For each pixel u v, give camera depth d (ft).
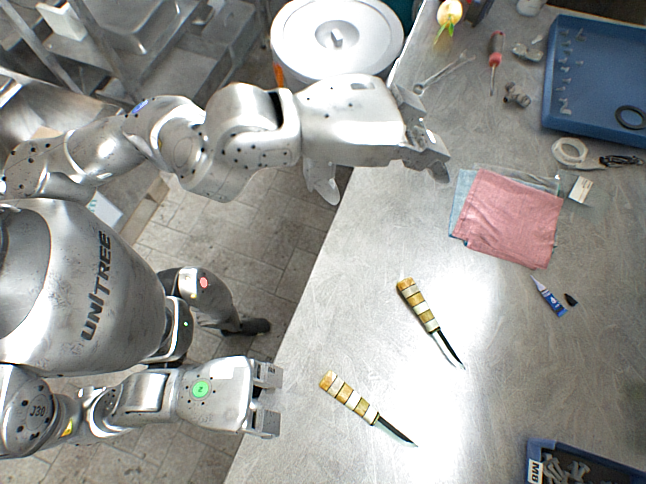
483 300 2.129
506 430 1.856
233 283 5.034
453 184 2.453
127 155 1.342
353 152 0.882
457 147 2.579
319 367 1.967
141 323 1.746
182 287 2.625
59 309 1.256
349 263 2.213
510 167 2.514
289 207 5.533
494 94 2.786
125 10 4.044
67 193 1.437
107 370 1.596
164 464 4.160
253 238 5.315
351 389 1.887
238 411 1.306
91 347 1.377
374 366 1.973
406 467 1.785
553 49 2.837
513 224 2.271
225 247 5.252
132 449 4.217
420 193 2.422
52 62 4.311
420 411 1.886
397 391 1.923
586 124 2.531
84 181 1.386
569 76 2.854
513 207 2.321
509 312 2.102
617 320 2.091
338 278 2.174
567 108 2.721
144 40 4.139
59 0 5.702
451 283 2.169
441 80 2.840
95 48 4.274
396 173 2.484
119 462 4.165
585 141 2.610
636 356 2.012
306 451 1.807
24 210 1.312
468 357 1.998
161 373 1.375
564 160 2.512
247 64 6.749
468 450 1.818
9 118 4.919
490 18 3.137
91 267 1.395
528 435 1.848
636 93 2.786
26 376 1.199
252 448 1.810
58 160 1.330
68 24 4.121
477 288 2.158
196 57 6.053
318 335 2.036
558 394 1.928
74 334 1.296
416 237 2.290
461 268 2.208
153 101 1.176
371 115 0.881
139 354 1.780
